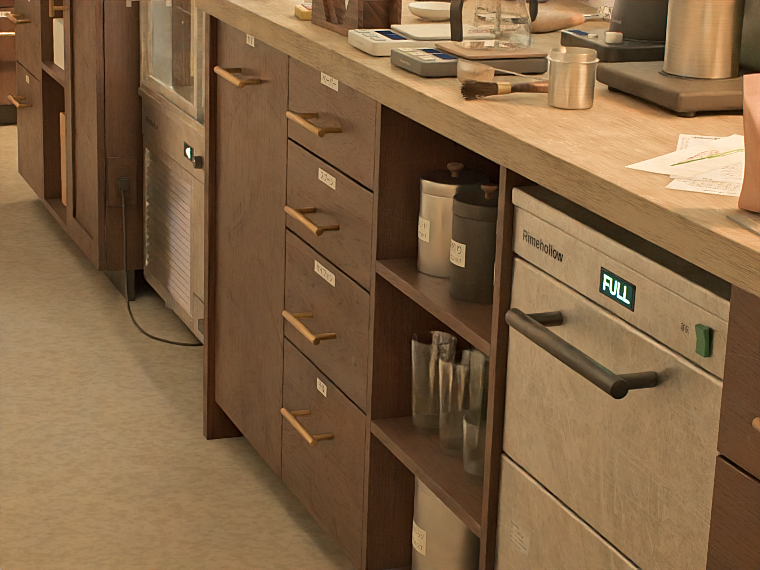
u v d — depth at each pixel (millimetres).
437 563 2641
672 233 1758
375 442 2712
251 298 3233
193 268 3923
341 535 2861
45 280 4553
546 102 2290
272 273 3104
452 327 2378
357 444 2760
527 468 2215
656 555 1926
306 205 2906
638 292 1921
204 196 3426
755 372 1700
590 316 2029
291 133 2951
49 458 3423
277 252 3069
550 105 2261
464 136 2211
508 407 2254
